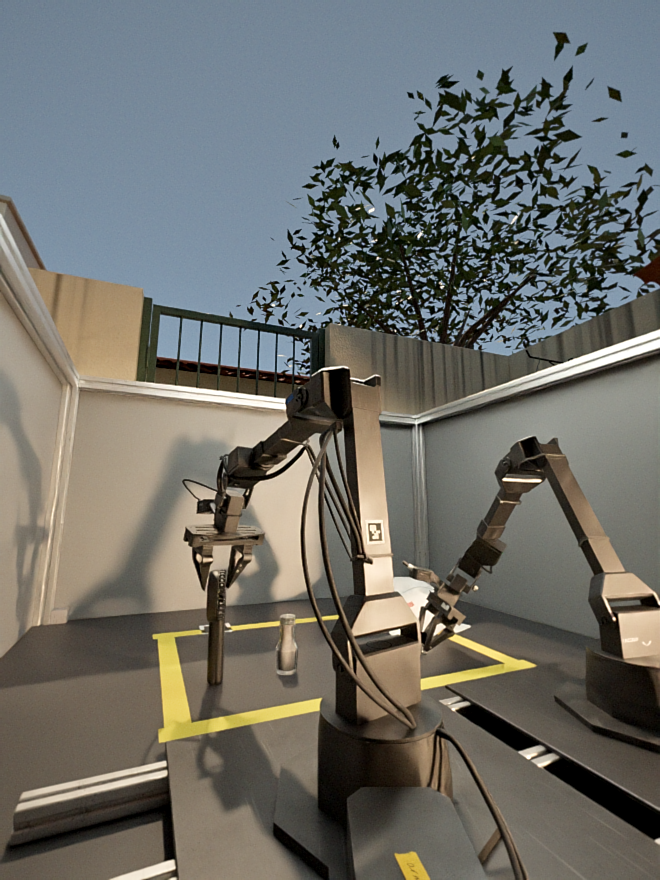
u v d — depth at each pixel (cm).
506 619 120.4
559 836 35.3
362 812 30.6
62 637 100.7
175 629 108.1
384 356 226.7
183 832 35.5
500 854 33.4
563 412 115.7
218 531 74.5
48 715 62.6
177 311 196.1
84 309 174.4
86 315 174.3
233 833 35.4
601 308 439.2
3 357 73.6
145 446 132.3
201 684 74.1
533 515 121.9
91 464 125.3
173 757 46.2
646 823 41.7
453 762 44.1
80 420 126.1
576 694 60.8
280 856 33.1
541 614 117.0
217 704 66.5
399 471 170.3
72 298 173.4
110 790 41.8
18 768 49.8
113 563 123.4
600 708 56.3
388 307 535.7
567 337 222.8
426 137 457.9
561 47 339.8
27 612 104.7
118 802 42.3
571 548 110.4
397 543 164.3
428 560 164.2
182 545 132.0
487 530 87.9
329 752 37.2
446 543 155.8
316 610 31.6
